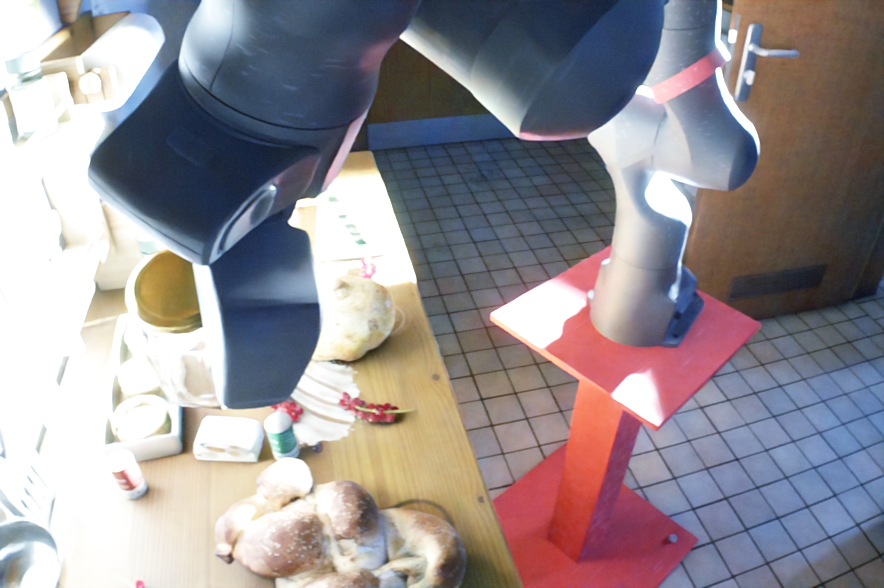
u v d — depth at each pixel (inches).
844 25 59.85
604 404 43.16
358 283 28.43
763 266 78.49
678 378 36.21
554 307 41.79
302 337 11.17
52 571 17.25
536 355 79.07
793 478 62.25
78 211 29.23
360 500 19.29
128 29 31.36
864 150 70.86
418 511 22.20
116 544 20.24
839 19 59.30
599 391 35.79
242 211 9.13
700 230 72.30
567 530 53.49
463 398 72.87
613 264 37.62
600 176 121.51
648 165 32.97
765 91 62.87
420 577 18.13
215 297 10.42
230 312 10.37
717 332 39.69
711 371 36.67
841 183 73.19
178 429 23.98
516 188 116.49
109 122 39.52
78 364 27.93
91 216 29.59
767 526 57.52
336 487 19.88
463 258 97.05
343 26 8.17
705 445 66.65
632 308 37.53
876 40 61.73
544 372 76.53
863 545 54.62
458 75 11.28
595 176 121.45
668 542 56.19
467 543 21.11
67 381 26.93
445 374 28.19
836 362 77.42
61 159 27.48
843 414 69.64
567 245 100.45
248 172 9.24
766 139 66.63
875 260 85.30
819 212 75.23
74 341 24.48
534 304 42.04
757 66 60.86
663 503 60.51
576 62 9.60
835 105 65.87
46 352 24.39
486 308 86.85
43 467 20.16
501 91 10.52
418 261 96.18
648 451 66.23
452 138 132.34
